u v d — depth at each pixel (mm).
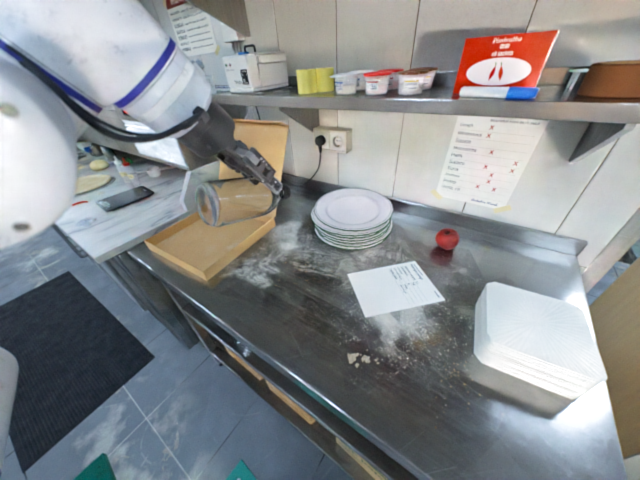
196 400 1244
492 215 800
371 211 814
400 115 797
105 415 1216
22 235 127
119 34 216
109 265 1273
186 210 1064
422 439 389
